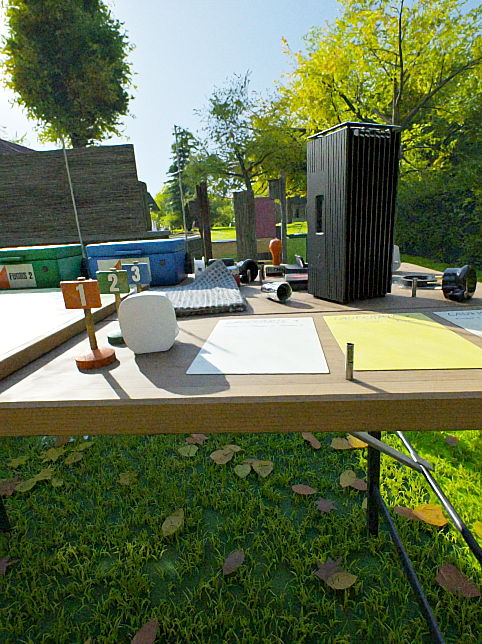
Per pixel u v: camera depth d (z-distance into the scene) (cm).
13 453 143.4
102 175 189.8
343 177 39.2
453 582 81.1
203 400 21.9
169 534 98.4
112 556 95.1
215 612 77.7
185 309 42.1
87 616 80.7
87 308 27.3
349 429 21.6
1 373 26.5
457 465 120.8
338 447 130.8
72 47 2878.0
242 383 23.5
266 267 70.2
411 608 78.3
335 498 110.0
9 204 197.5
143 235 199.4
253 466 123.3
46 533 102.3
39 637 77.2
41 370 28.0
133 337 29.9
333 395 21.3
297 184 2002.2
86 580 87.3
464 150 3529.7
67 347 33.4
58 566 90.7
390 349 27.7
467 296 41.0
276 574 87.5
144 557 92.0
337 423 21.5
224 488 117.0
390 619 76.4
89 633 77.3
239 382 23.7
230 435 146.3
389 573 86.1
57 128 3004.3
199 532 100.8
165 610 80.7
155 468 128.1
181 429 22.4
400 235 781.0
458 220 534.8
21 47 2887.0
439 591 81.4
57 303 47.4
